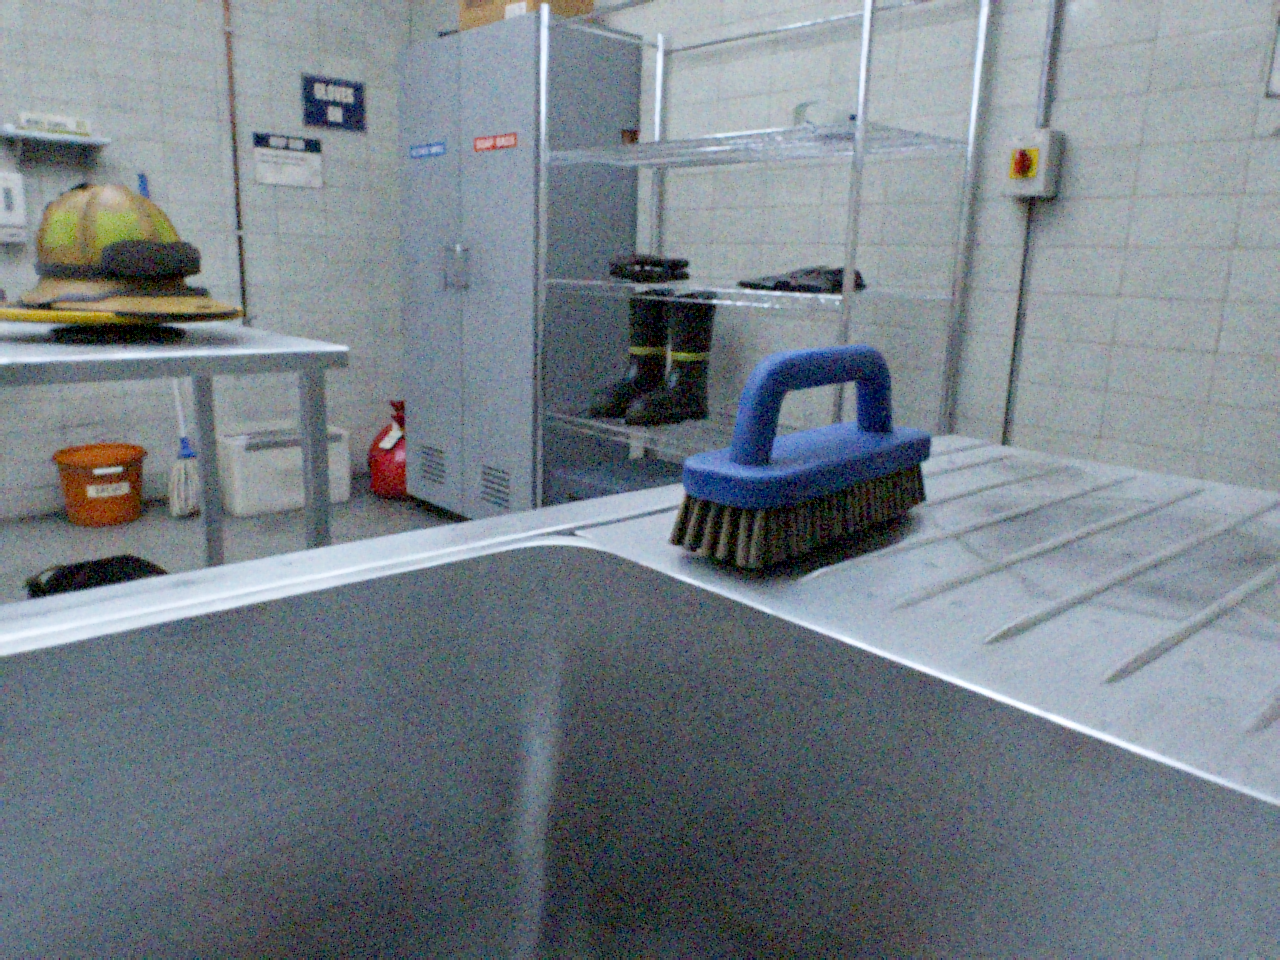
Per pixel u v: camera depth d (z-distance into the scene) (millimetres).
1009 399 2394
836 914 382
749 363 3052
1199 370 2079
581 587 480
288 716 402
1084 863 303
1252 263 1980
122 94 3618
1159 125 2078
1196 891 279
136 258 1571
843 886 378
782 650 389
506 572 467
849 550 490
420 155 3540
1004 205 2360
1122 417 2213
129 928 371
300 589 398
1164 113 2068
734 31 2930
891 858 359
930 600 419
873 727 359
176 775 374
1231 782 269
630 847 478
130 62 3616
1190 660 362
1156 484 673
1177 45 2033
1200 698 330
